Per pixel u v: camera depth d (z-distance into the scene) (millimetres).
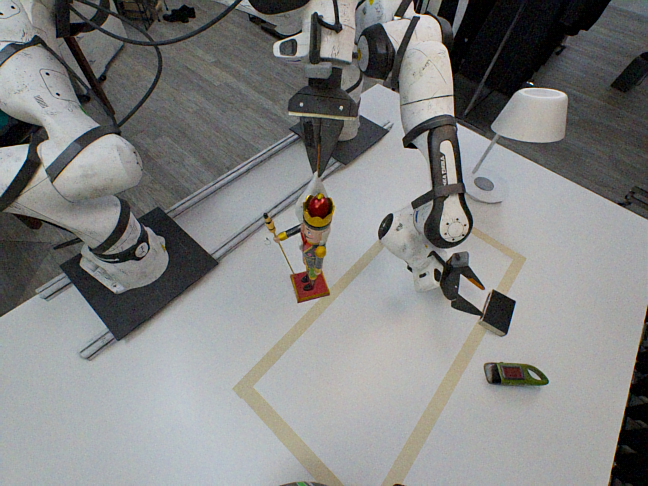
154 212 911
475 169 1137
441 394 721
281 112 2612
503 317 817
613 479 1181
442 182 603
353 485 613
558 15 1962
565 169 2474
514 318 846
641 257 1006
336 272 885
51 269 1647
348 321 805
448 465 644
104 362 704
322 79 465
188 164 2174
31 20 483
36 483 578
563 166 2494
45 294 754
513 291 895
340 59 476
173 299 801
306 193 613
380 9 670
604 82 3398
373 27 633
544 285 915
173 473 601
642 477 982
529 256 972
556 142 2677
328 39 460
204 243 906
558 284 921
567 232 1043
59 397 658
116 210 626
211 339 751
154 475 598
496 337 811
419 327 810
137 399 668
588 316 868
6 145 1514
